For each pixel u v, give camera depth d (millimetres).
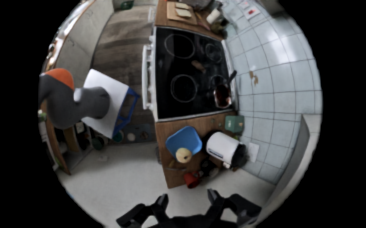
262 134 372
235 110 600
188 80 464
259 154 365
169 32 425
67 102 125
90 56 719
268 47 252
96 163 512
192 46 475
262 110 383
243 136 523
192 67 473
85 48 533
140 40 1165
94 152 697
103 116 450
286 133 205
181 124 447
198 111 484
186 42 461
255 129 429
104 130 461
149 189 400
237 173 453
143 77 529
